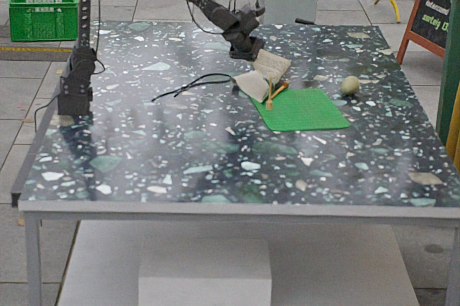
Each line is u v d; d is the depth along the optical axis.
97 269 3.059
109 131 2.850
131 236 3.257
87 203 2.436
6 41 5.902
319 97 3.143
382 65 3.466
